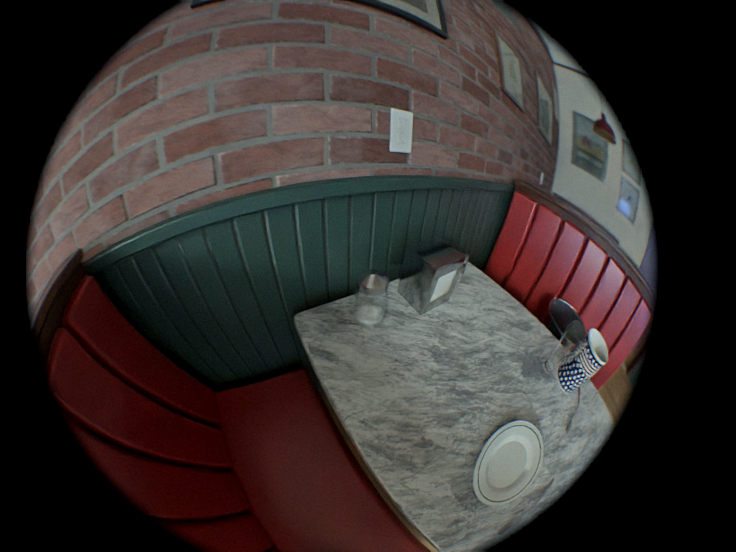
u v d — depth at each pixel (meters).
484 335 0.430
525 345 0.377
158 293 0.348
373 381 0.366
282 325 0.584
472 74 0.344
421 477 0.192
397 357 0.408
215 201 0.336
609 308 0.264
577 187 0.987
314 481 0.346
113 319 0.226
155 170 0.235
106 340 0.181
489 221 0.821
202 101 0.209
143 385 0.242
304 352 0.710
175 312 0.395
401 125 0.396
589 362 0.159
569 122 0.653
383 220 0.532
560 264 0.548
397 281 0.611
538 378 0.287
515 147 0.641
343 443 0.468
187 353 0.475
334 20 0.174
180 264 0.349
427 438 0.256
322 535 0.173
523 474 0.106
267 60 0.209
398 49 0.261
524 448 0.160
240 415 0.502
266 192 0.349
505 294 0.545
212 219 0.322
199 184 0.300
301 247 0.471
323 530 0.191
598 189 0.675
